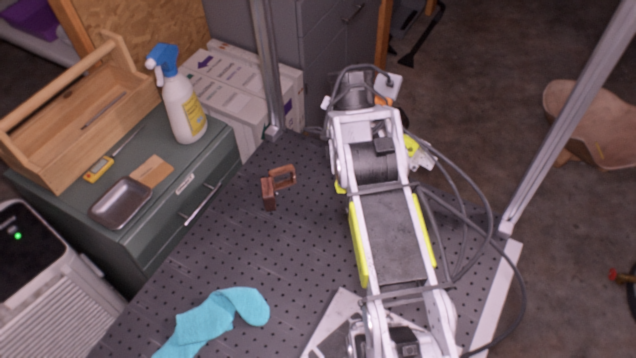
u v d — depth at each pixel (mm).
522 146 2168
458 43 2640
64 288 1106
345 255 965
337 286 924
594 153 1974
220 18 1620
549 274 1779
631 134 1953
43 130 1111
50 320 1146
